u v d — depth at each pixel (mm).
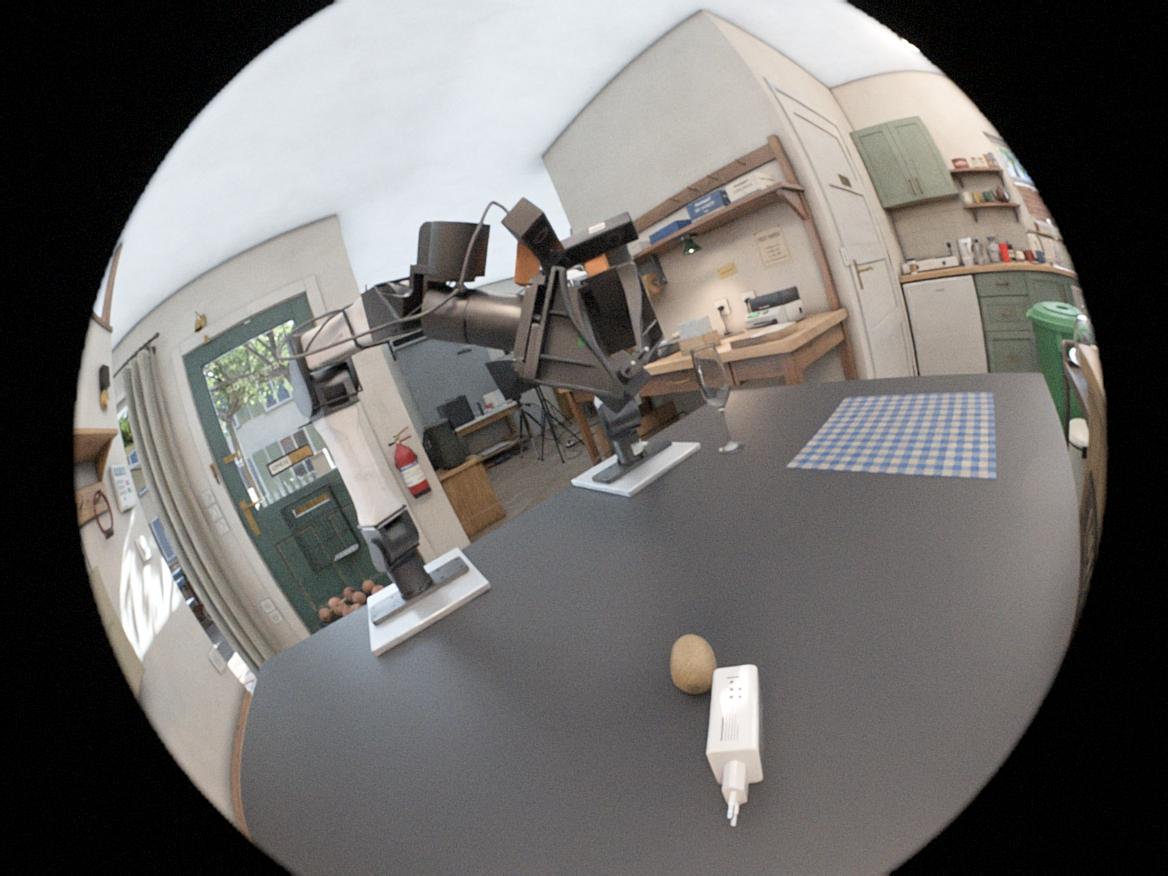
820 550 387
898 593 278
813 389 913
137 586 554
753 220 1564
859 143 1780
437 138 1698
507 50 1135
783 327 1198
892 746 157
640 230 2106
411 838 193
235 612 1554
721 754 181
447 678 406
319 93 845
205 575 1479
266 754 287
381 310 350
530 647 422
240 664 1982
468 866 167
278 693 431
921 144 1377
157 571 739
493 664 411
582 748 270
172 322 1370
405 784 258
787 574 378
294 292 1855
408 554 605
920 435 492
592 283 435
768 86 1148
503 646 439
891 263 1879
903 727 165
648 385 1834
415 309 346
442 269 316
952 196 1502
